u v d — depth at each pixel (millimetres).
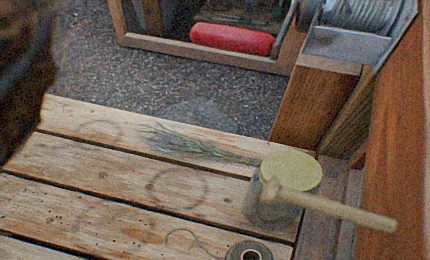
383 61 319
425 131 186
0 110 119
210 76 1895
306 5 316
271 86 1849
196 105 1741
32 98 138
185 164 651
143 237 548
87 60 1947
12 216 565
